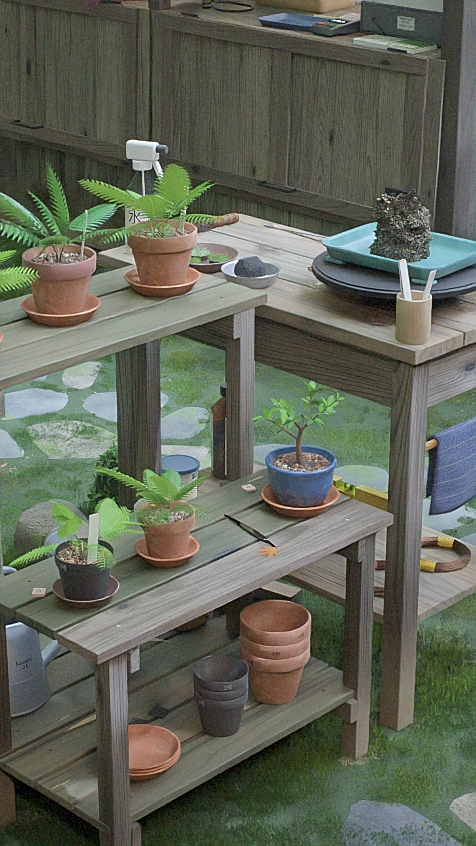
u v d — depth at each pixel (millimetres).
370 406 4683
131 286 3056
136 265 3049
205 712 2928
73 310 2904
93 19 5579
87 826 2949
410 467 3025
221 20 5227
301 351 3149
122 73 5545
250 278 3192
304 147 5086
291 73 5046
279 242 3481
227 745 2922
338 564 3356
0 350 2792
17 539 3808
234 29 5151
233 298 3033
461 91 4677
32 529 3773
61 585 2724
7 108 5983
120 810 2705
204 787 3056
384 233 3093
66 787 2810
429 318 2935
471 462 3172
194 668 2938
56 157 5912
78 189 5877
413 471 3035
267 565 2816
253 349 3075
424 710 3289
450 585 3278
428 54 4750
